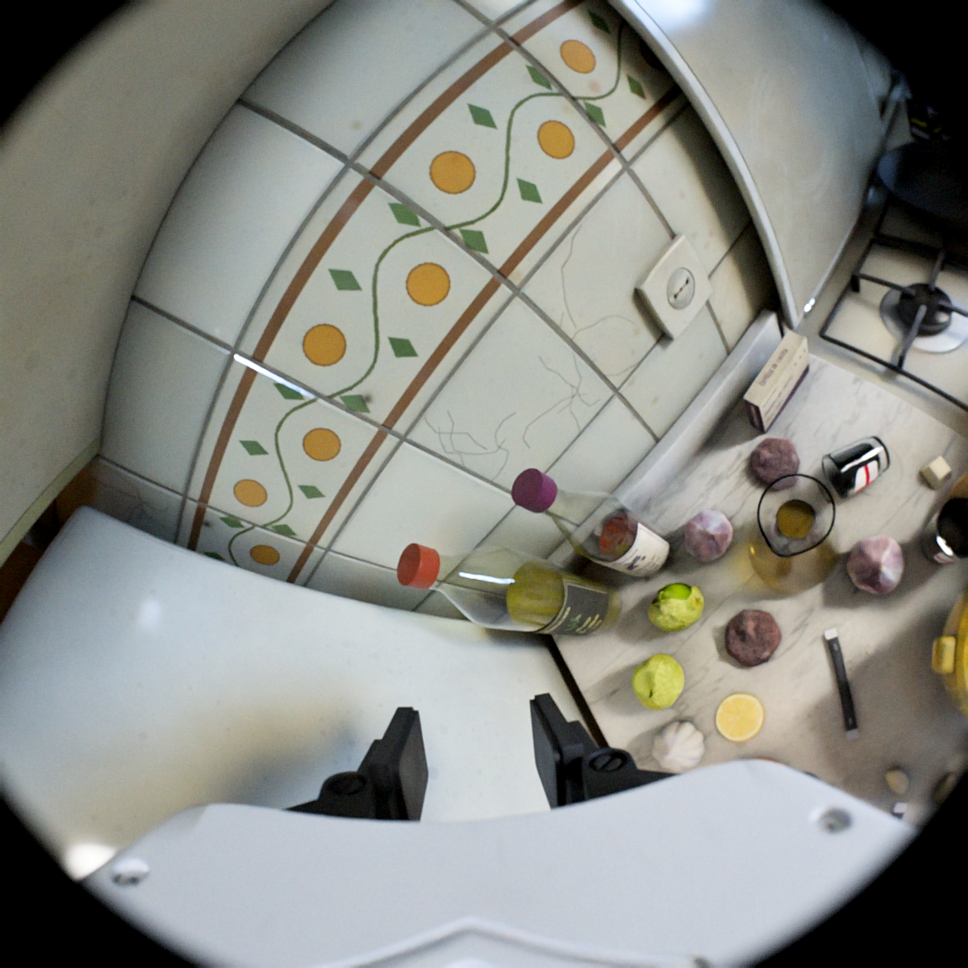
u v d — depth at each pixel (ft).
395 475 0.952
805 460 0.876
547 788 0.223
